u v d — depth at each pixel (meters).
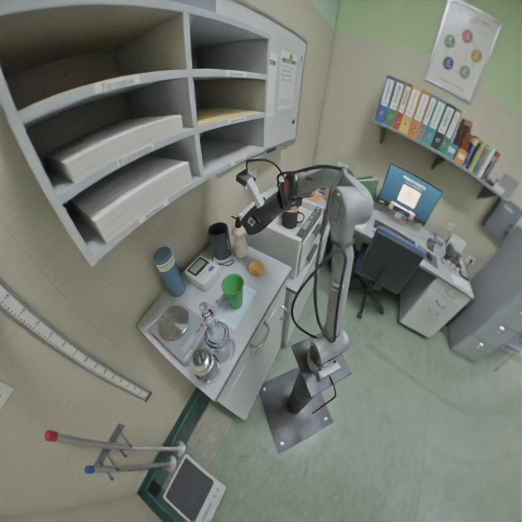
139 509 0.593
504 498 0.857
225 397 0.622
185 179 0.317
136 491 0.684
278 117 0.937
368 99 1.264
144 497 0.705
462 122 0.958
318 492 0.988
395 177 1.396
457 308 1.386
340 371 0.597
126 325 0.525
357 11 0.825
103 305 0.418
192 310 0.640
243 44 0.327
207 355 0.453
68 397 0.321
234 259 0.818
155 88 0.237
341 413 1.321
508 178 0.966
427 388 1.504
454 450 1.172
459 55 0.721
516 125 0.760
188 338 0.547
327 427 1.250
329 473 1.067
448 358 1.723
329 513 0.913
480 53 0.629
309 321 1.753
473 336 1.520
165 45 0.177
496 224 1.245
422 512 0.903
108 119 0.256
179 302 0.613
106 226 0.197
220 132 0.531
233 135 0.524
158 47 0.180
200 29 0.217
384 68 1.047
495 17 0.417
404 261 1.246
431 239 1.506
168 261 0.546
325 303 1.902
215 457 1.014
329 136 1.625
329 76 1.257
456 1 0.490
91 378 0.405
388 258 1.301
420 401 1.427
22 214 0.150
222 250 0.767
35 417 0.210
